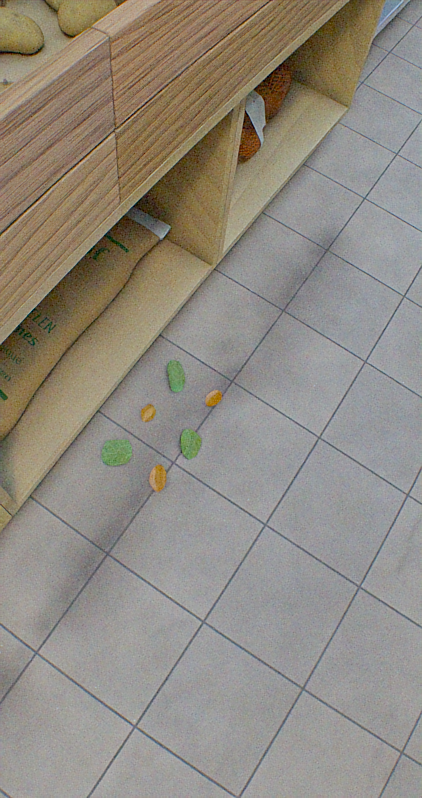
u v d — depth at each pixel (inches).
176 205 41.11
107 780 33.82
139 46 19.02
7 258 19.59
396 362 47.61
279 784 34.61
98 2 27.71
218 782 34.37
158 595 38.69
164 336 46.52
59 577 38.51
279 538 41.00
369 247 52.17
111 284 39.56
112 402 43.88
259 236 51.42
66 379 39.64
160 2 18.50
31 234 20.05
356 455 44.03
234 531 40.91
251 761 35.04
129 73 19.48
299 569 40.26
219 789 34.21
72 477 41.33
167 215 42.66
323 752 35.60
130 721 35.36
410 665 38.25
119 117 20.59
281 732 35.90
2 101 15.74
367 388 46.39
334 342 47.79
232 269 49.71
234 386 45.34
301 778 34.86
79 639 37.06
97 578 38.73
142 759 34.51
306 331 47.94
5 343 34.98
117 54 18.26
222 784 34.34
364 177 55.71
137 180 24.57
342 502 42.47
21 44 27.08
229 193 38.62
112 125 20.51
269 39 27.60
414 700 37.33
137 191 25.15
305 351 47.18
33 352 35.63
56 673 36.06
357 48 48.20
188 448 42.97
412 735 36.41
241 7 23.35
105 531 40.04
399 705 37.13
